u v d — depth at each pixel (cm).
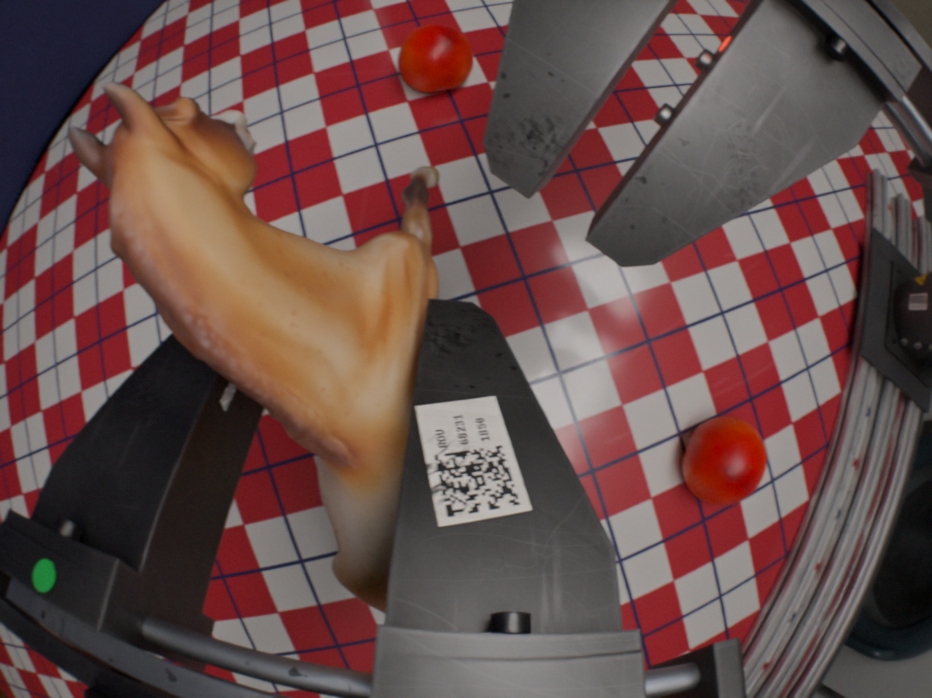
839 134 6.5
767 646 23.7
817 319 29.8
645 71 33.1
